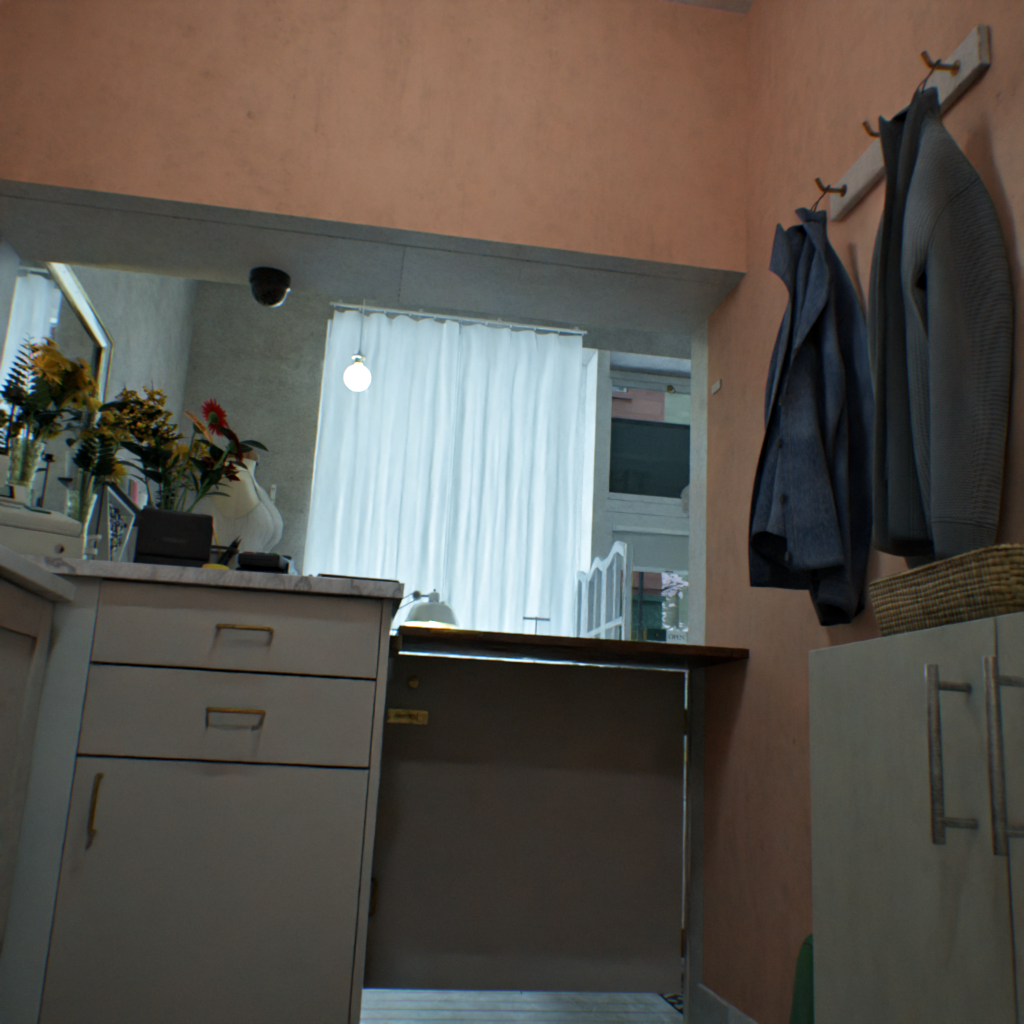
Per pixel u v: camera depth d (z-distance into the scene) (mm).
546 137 2533
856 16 2045
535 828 2559
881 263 1517
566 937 2515
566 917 2526
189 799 1811
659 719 2670
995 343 1431
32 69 2349
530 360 6018
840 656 1250
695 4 2682
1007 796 915
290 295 5941
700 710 2605
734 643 2411
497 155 2499
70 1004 1712
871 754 1157
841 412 1817
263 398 5784
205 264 2648
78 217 2437
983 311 1450
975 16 1616
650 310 2787
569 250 2476
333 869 1825
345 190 2413
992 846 930
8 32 2359
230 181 2370
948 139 1532
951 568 1120
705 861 2478
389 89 2489
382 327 5929
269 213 2372
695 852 2553
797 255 1968
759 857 2165
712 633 2565
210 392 5741
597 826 2585
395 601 1980
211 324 5826
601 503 5982
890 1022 1072
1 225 2496
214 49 2435
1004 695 931
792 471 1777
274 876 1807
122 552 4207
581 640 2254
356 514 5684
